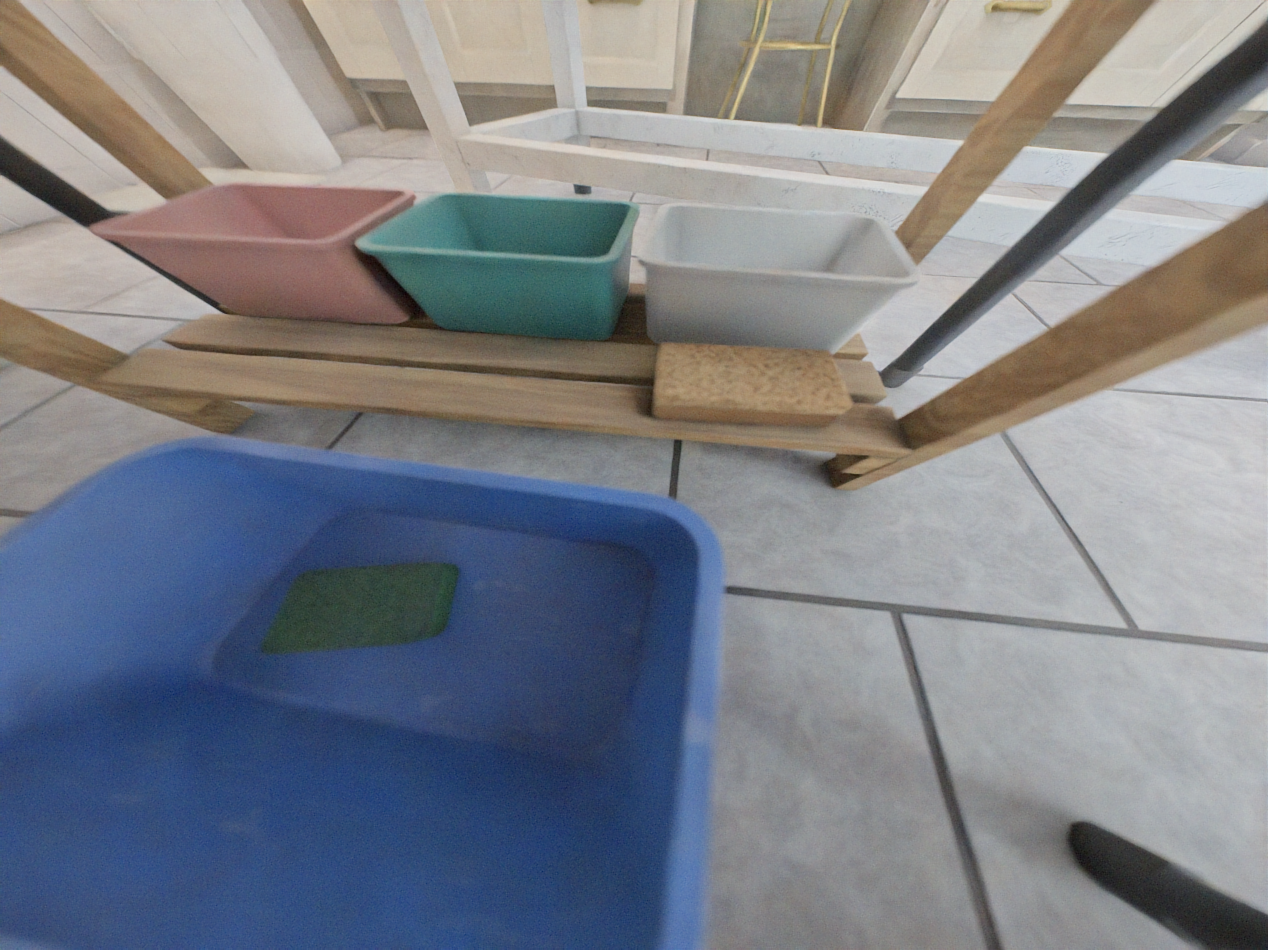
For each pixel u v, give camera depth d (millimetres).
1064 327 122
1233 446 292
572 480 260
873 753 166
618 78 813
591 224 240
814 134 467
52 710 135
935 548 231
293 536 218
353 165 772
